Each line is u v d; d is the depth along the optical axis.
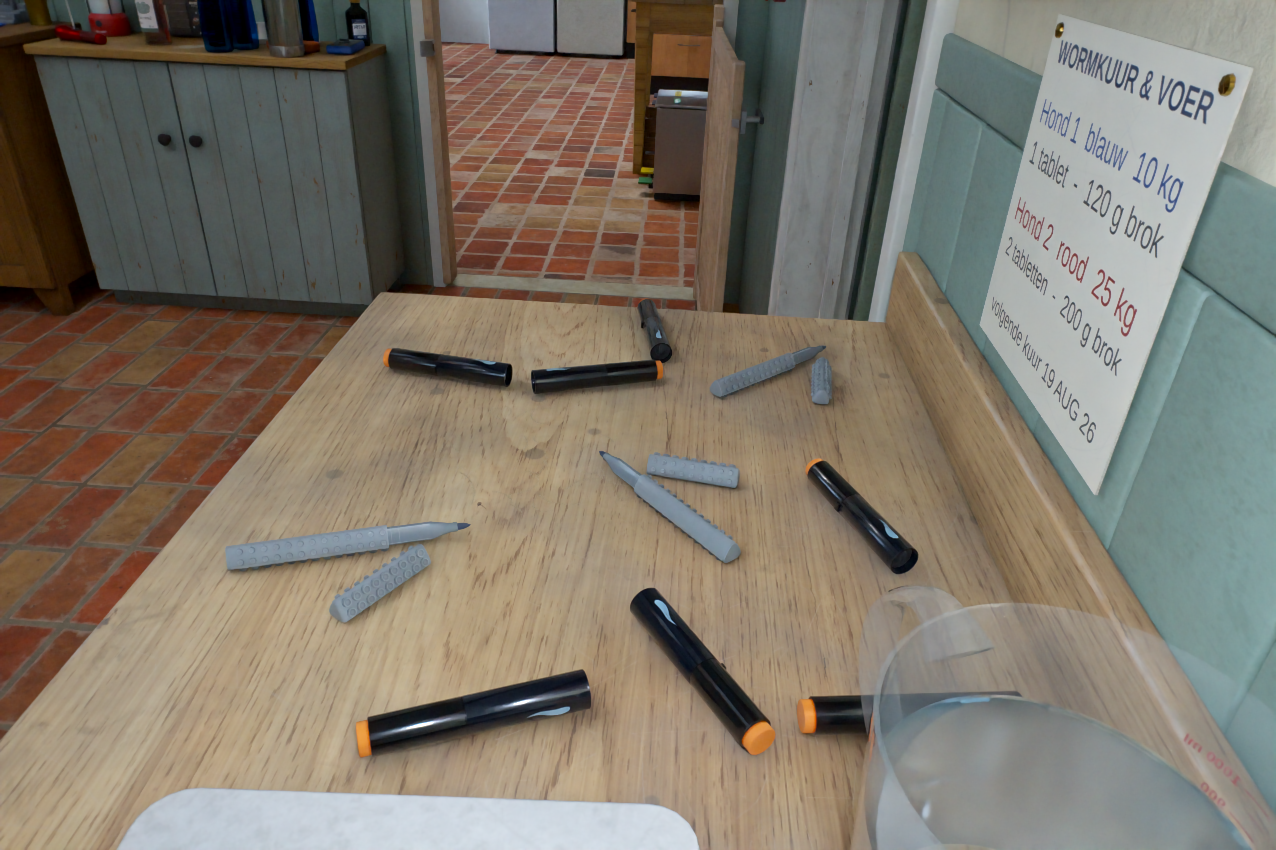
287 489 0.562
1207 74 0.366
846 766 0.394
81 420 2.267
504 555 0.513
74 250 2.826
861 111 1.681
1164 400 0.394
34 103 2.612
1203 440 0.359
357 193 2.629
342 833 0.337
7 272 2.726
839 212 1.781
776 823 0.368
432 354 0.696
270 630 0.454
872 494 0.582
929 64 0.783
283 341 2.712
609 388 0.697
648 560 0.514
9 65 2.506
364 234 2.698
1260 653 0.319
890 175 1.719
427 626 0.461
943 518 0.562
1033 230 0.535
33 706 0.406
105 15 2.633
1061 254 0.494
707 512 0.558
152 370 2.516
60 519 1.909
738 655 0.451
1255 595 0.322
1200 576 0.356
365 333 0.769
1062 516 0.447
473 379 0.689
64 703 0.408
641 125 4.460
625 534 0.535
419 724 0.384
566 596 0.485
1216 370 0.354
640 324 0.807
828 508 0.566
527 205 4.042
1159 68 0.403
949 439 0.621
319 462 0.590
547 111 5.918
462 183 4.318
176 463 2.113
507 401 0.673
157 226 2.724
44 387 2.408
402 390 0.682
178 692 0.417
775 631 0.467
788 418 0.666
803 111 1.700
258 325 2.807
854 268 1.883
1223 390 0.349
